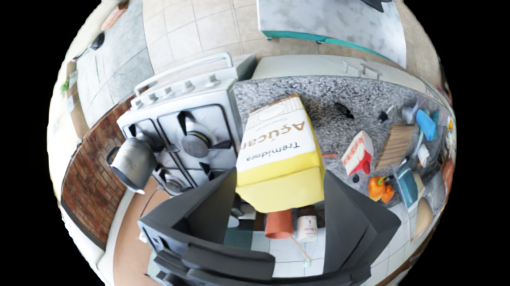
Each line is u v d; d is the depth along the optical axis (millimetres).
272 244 518
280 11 183
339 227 65
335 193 81
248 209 616
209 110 356
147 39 880
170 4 672
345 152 358
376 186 372
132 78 1143
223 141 404
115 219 621
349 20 159
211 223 75
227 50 984
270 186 157
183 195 71
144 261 413
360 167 298
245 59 543
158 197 809
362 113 279
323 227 527
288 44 907
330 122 309
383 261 220
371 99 252
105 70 1020
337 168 399
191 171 527
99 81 1111
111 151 359
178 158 483
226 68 414
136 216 676
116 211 687
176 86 444
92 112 1520
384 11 86
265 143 201
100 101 1349
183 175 542
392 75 425
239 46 960
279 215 477
